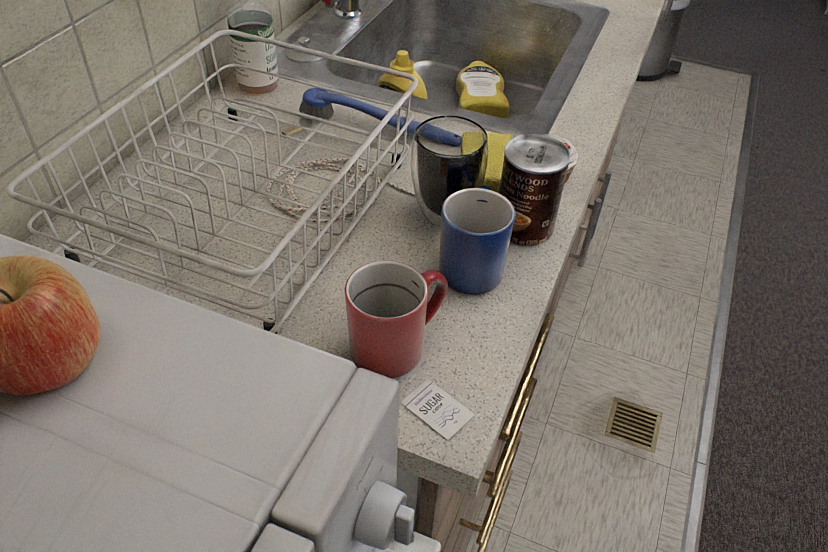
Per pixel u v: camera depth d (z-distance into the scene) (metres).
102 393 0.426
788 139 2.688
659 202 2.382
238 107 1.054
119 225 0.858
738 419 1.773
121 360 0.444
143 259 0.819
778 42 3.262
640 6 1.363
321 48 1.174
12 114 0.767
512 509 1.577
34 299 0.388
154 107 0.980
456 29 1.451
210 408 0.422
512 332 0.763
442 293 0.728
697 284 2.110
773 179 2.502
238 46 1.022
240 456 0.400
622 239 2.240
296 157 0.971
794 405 1.811
